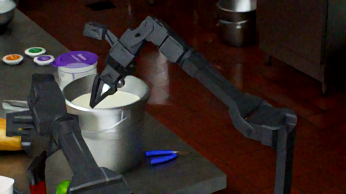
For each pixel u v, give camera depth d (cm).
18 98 234.4
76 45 517.0
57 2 604.2
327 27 413.8
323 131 396.6
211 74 156.3
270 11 451.3
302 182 351.4
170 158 197.4
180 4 592.0
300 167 363.8
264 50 471.4
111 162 189.5
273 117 152.4
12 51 270.5
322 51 418.8
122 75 156.9
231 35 504.3
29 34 285.9
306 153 376.0
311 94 438.2
